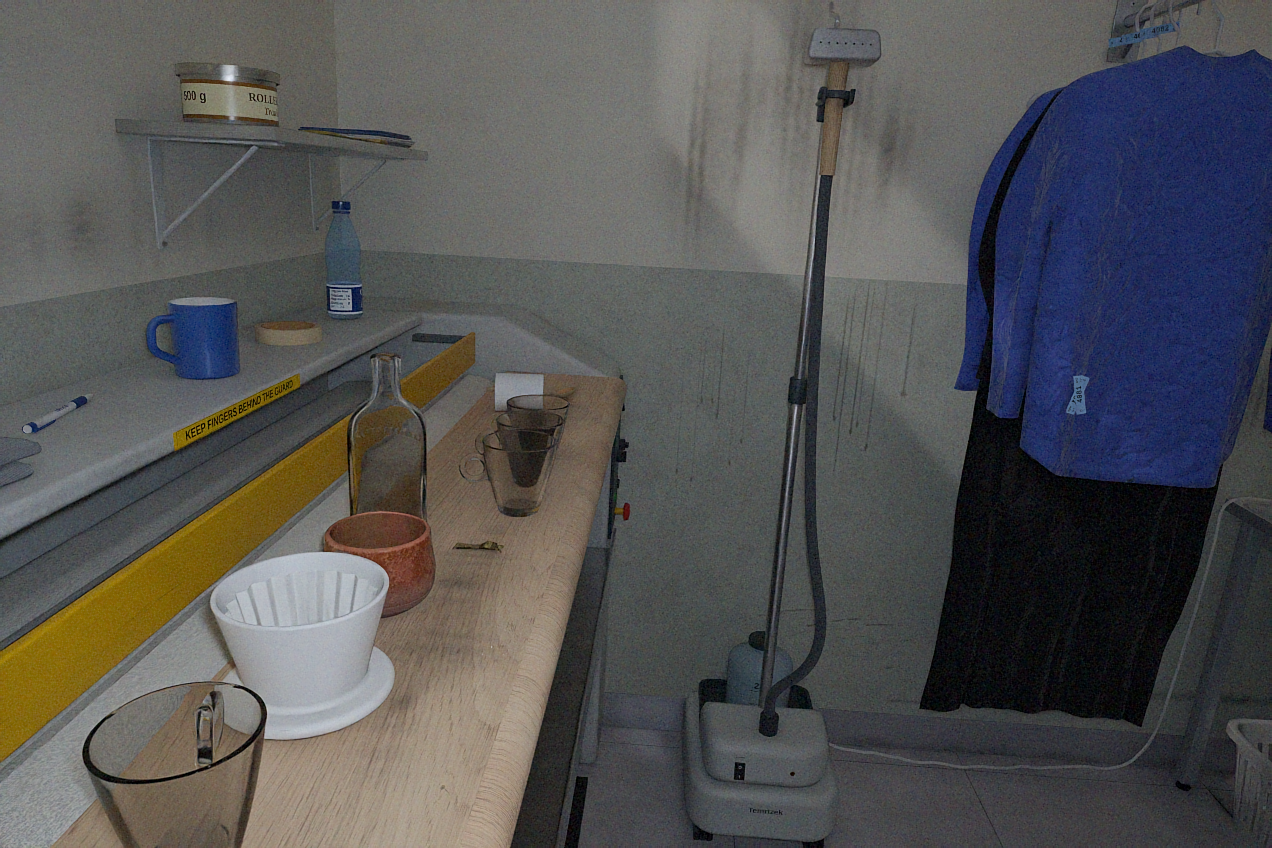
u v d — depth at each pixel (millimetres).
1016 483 1739
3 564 911
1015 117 1758
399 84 1806
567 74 1782
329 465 993
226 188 1397
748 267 1869
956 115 1763
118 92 1113
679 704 2174
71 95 1028
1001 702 1878
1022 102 1749
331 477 1001
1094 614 1834
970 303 1734
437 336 1636
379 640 693
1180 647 2056
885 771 2080
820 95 1454
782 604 2083
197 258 1325
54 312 1023
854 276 1862
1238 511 1880
